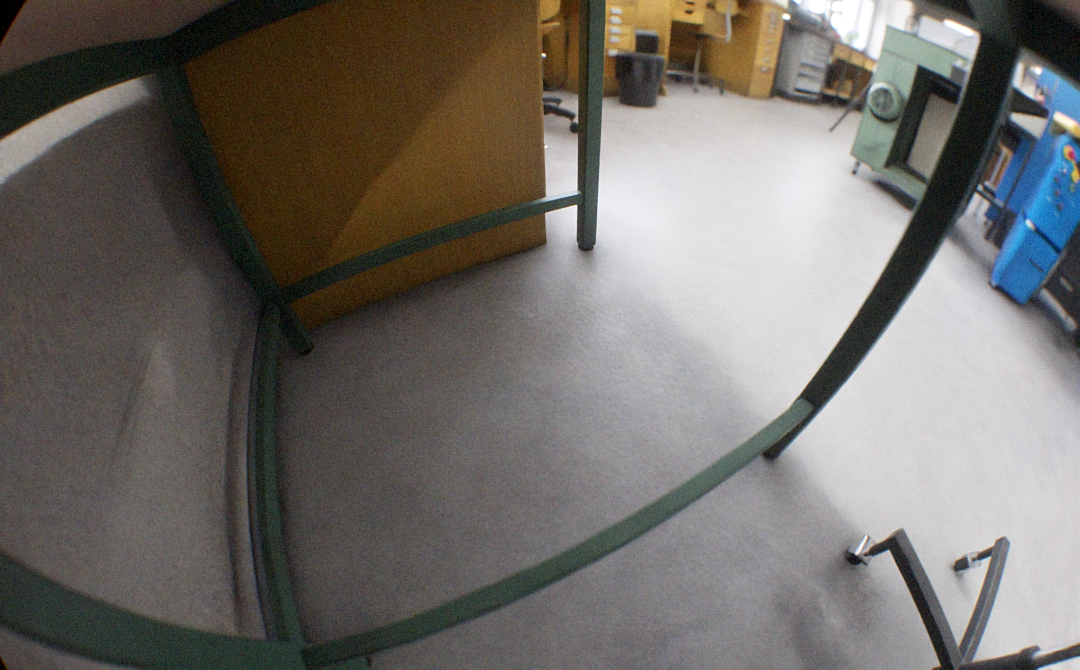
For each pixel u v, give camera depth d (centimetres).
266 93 41.7
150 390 29.5
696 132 174.5
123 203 26.2
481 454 60.3
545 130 167.9
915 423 60.9
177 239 41.7
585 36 56.7
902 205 141.1
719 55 269.9
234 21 26.2
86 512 13.1
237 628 27.3
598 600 45.4
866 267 98.3
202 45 25.4
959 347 75.7
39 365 10.9
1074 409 54.6
